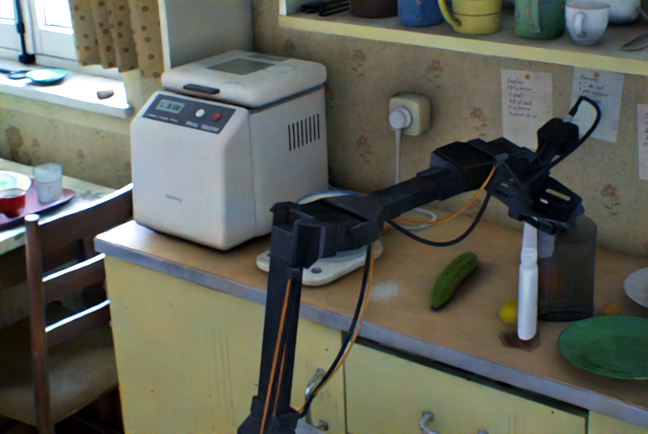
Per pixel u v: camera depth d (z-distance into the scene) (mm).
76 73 2998
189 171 2048
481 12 1784
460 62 2094
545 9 1732
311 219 1308
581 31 1672
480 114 2102
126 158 2771
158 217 2129
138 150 2124
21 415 2396
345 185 2360
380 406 1852
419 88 2169
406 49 2160
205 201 2039
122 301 2196
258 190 2080
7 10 3534
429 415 1784
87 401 2453
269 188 2100
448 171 1458
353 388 1877
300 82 2110
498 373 1664
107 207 2305
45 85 2896
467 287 1898
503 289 1885
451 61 2106
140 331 2190
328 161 2369
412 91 2181
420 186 1430
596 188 2000
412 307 1837
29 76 2915
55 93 2823
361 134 2292
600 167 1982
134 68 2583
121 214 2344
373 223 1338
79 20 2596
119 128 2754
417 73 2161
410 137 2218
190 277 2030
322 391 1926
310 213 1348
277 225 1339
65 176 2838
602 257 1987
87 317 2369
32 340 2275
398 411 1830
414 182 1444
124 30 2540
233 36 2339
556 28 1749
